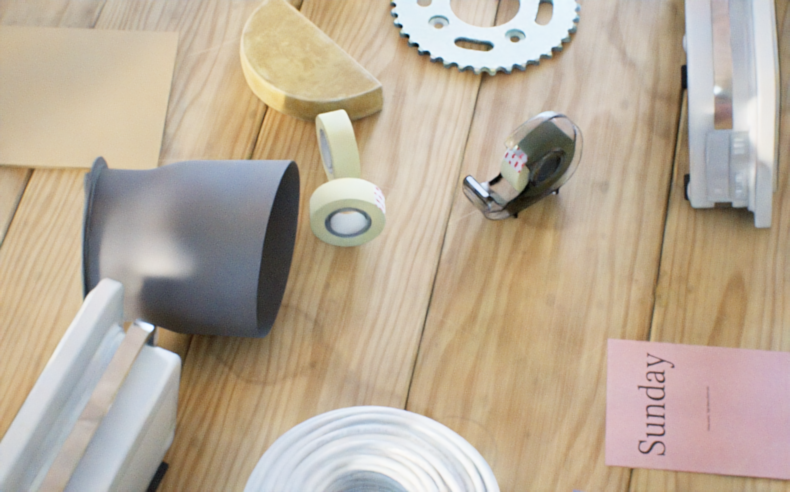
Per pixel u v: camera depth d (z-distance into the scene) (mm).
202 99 1453
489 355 1300
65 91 1453
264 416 1266
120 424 1123
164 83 1459
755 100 1285
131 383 1140
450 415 1268
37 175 1402
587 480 1236
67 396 1117
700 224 1377
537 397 1278
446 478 1172
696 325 1318
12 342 1304
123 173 1262
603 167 1411
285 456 1180
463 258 1355
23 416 1073
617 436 1257
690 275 1346
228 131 1432
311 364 1294
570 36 1493
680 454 1248
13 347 1302
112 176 1257
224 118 1441
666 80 1470
